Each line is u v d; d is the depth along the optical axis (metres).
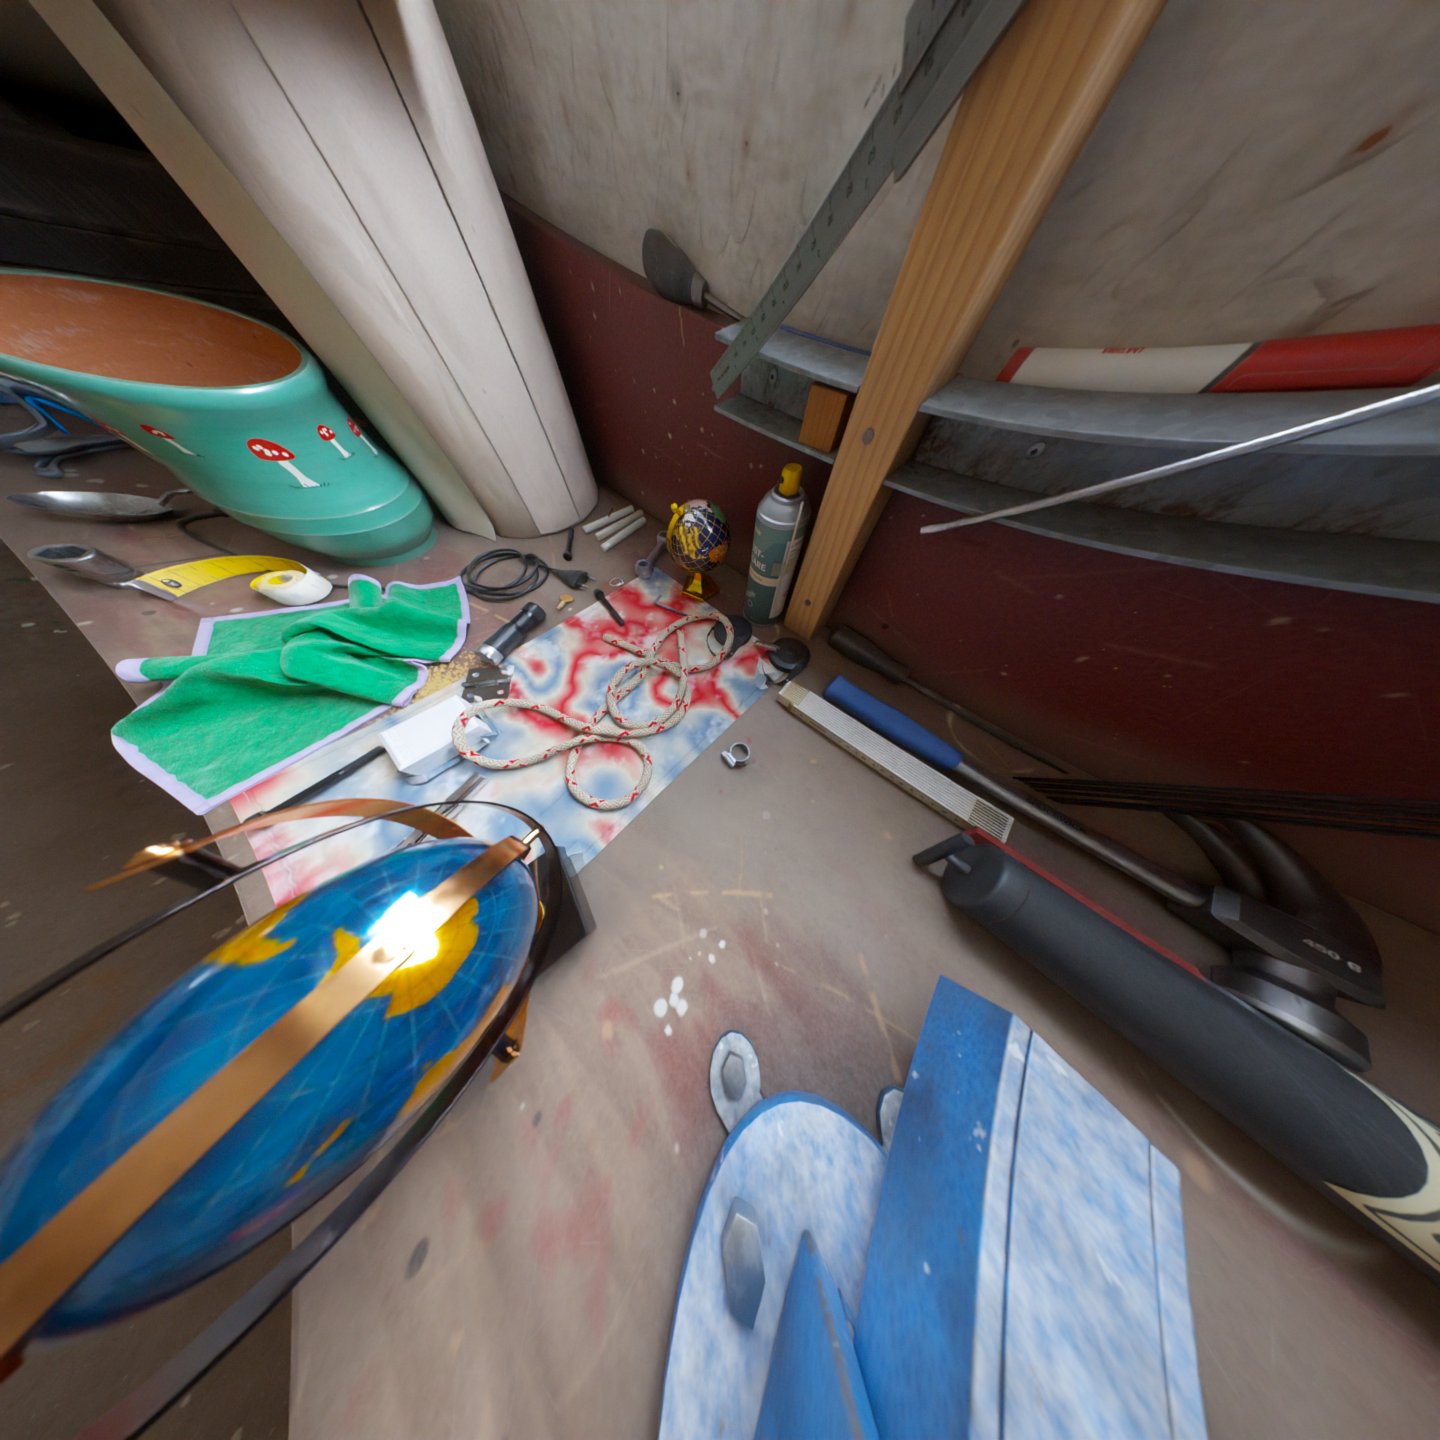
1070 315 0.211
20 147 0.392
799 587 0.361
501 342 0.371
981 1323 0.148
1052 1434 0.143
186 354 0.409
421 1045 0.125
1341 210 0.178
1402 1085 0.249
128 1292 0.108
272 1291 0.137
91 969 0.993
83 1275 0.105
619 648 0.398
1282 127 0.177
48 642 1.447
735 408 0.302
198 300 0.398
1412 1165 0.193
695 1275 0.187
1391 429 0.164
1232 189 0.184
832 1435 0.151
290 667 0.325
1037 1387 0.146
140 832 1.132
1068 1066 0.175
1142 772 0.303
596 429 0.514
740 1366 0.181
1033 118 0.163
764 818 0.298
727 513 0.422
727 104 0.265
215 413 0.335
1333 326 0.187
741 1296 0.181
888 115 0.180
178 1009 0.117
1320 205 0.179
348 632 0.349
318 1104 0.113
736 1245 0.185
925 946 0.255
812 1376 0.163
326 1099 0.114
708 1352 0.182
